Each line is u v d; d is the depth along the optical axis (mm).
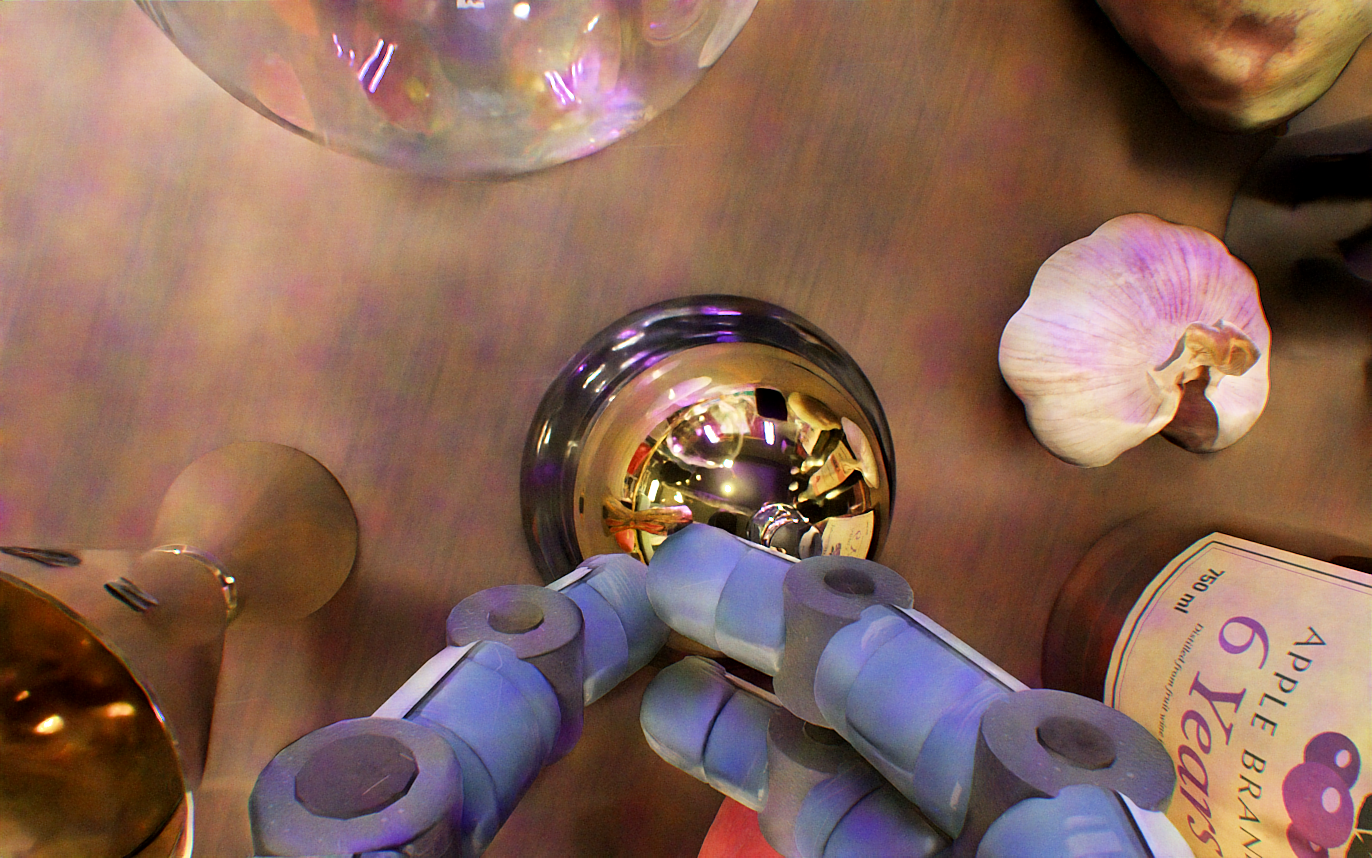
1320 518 241
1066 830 76
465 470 202
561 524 190
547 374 202
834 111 206
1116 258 188
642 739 216
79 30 178
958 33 208
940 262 214
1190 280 184
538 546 192
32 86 178
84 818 111
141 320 187
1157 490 232
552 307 200
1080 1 212
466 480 202
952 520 223
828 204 208
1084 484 228
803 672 112
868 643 104
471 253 196
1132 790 81
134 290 186
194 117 184
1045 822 78
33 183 180
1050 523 228
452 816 91
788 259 208
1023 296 219
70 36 178
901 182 210
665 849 221
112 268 184
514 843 214
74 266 183
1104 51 215
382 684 204
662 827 220
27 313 183
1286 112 195
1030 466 225
